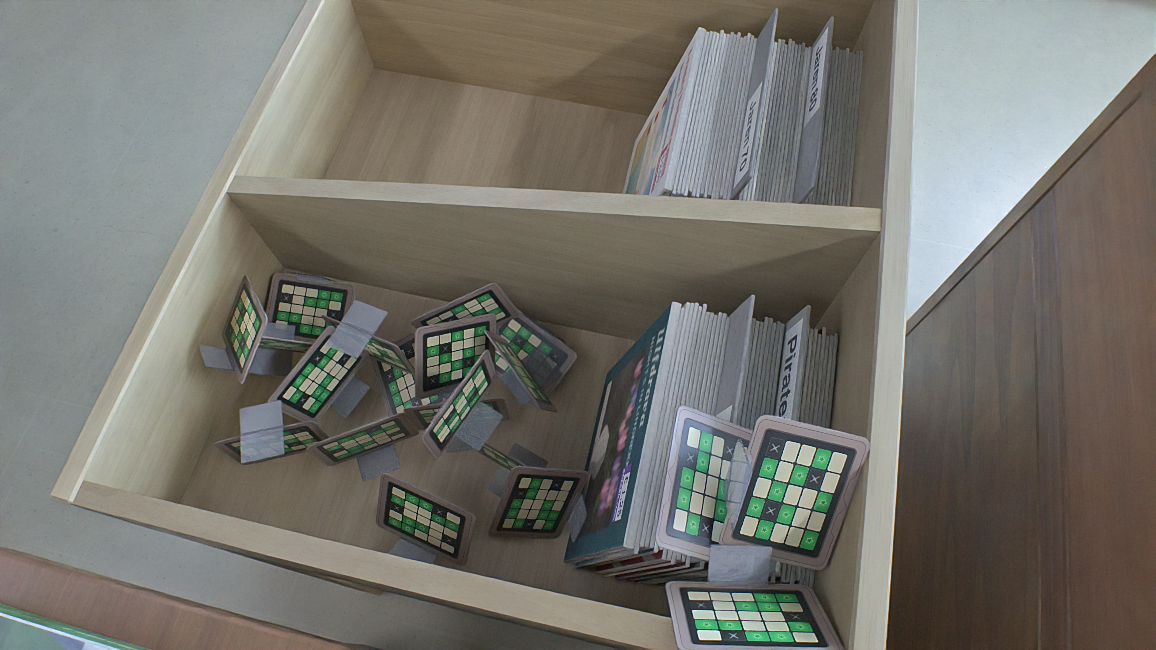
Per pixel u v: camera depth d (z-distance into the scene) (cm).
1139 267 59.6
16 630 39.7
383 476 60.3
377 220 61.9
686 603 41.2
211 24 179.9
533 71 81.5
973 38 177.2
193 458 66.6
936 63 173.7
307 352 63.8
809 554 42.9
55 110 169.1
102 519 130.2
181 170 161.6
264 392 70.3
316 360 65.1
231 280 67.0
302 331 72.3
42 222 156.3
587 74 80.0
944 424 92.7
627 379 61.0
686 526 43.2
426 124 83.5
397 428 65.1
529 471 58.4
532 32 76.2
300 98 72.1
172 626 44.0
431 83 86.0
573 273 62.6
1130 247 61.4
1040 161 161.9
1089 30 178.6
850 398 46.6
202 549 128.1
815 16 66.5
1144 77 63.8
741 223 50.4
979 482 80.1
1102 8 181.8
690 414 45.5
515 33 76.9
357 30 80.7
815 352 52.5
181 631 43.9
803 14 66.6
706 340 53.0
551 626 43.3
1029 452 71.1
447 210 57.8
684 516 43.3
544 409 63.8
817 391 51.2
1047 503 66.1
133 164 162.4
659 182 60.9
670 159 59.6
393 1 76.5
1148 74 63.3
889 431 41.7
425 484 66.6
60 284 150.0
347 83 81.1
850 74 63.1
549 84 82.8
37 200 158.7
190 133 165.8
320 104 76.2
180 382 62.5
